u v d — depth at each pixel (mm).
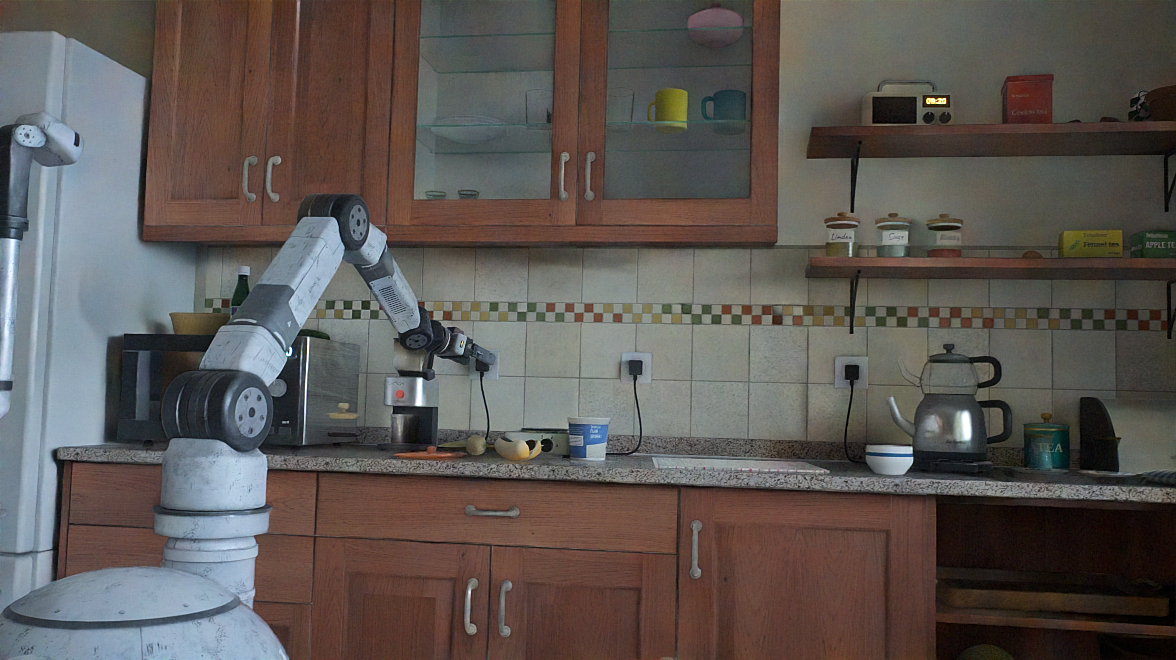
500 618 2130
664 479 2110
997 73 2658
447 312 2835
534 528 2176
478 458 2323
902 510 2061
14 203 1568
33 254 2309
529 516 2179
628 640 2132
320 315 2893
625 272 2765
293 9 2626
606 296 2769
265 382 1755
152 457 2293
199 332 2608
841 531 2084
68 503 2350
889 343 2642
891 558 2057
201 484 1626
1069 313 2578
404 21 2575
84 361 2469
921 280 2641
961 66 2674
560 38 2508
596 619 2142
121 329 2612
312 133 2593
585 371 2762
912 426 2374
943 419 2307
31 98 2339
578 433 2347
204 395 1653
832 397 2655
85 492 2345
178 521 1616
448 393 2818
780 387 2678
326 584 2239
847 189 2697
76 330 2438
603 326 2764
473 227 2508
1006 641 2534
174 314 2605
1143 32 2609
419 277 2856
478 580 2186
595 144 2474
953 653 2551
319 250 1924
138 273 2681
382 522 2229
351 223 2010
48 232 2335
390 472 2206
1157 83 2594
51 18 3110
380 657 2209
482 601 2182
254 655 1449
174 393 1673
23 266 2310
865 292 2662
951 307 2627
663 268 2749
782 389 2677
